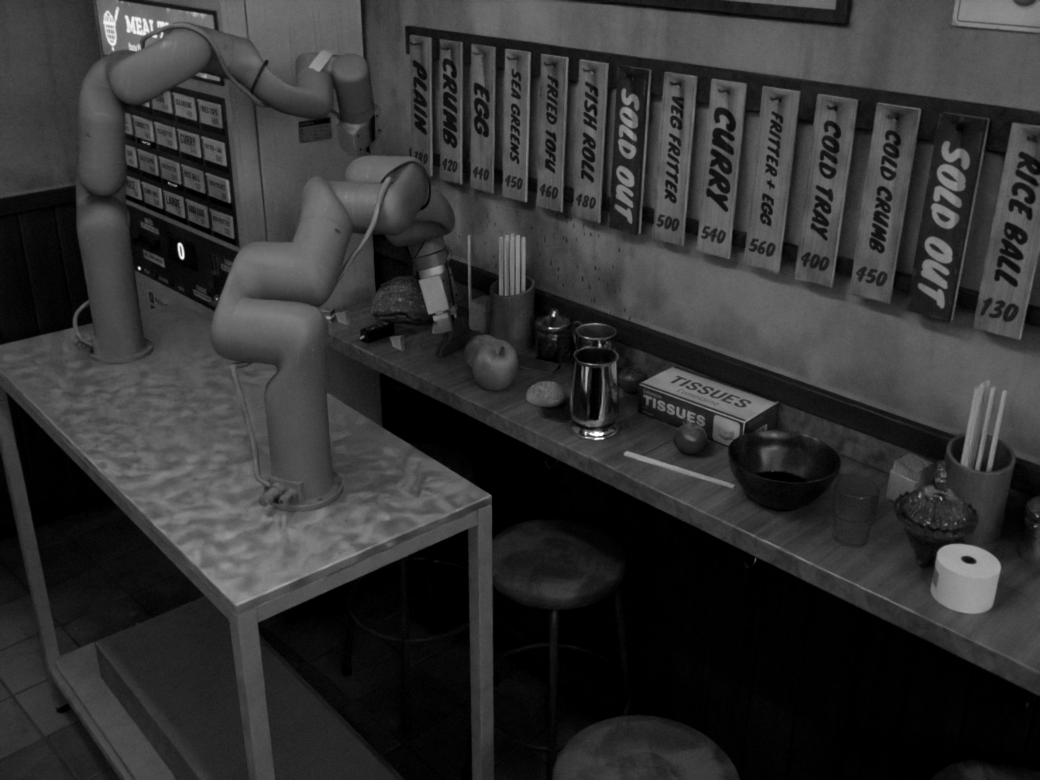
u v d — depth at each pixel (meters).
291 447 1.636
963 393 1.689
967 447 1.598
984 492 1.575
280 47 2.376
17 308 3.134
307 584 1.520
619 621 2.230
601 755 1.658
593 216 2.120
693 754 1.661
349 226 1.707
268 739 1.556
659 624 2.355
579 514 2.450
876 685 1.968
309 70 2.140
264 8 2.323
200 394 2.050
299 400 1.607
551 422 1.979
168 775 2.222
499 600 2.779
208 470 1.781
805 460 1.762
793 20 1.727
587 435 1.916
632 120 1.979
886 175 1.654
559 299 2.285
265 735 1.550
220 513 1.658
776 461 1.778
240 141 2.376
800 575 1.587
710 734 2.331
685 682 2.344
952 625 1.434
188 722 2.219
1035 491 1.627
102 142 2.033
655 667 2.404
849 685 2.016
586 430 1.917
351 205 1.765
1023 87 1.499
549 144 2.159
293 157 2.480
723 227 1.900
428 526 1.640
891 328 1.749
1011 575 1.541
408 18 2.413
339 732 2.195
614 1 1.961
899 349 1.749
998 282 1.569
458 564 2.754
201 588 1.540
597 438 1.912
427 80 2.382
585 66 2.039
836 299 1.809
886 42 1.625
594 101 2.045
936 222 1.606
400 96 2.510
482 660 1.821
